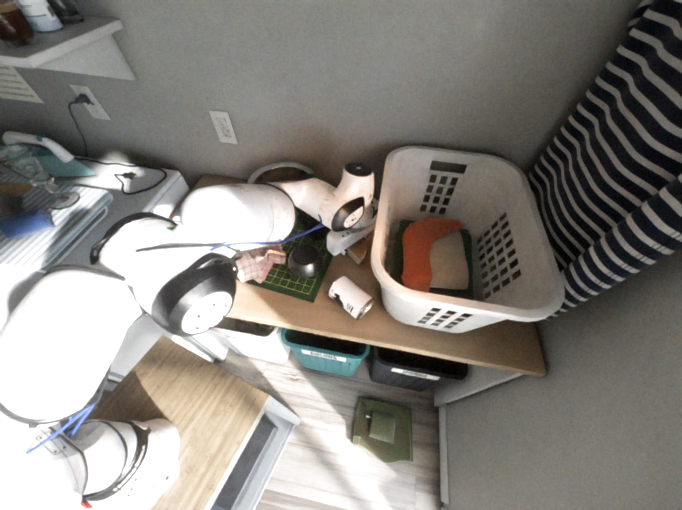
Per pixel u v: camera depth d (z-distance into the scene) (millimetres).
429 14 604
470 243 864
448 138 821
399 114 791
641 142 464
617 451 501
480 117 757
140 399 694
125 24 735
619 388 517
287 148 957
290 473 1253
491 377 911
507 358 707
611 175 515
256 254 833
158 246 346
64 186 831
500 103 719
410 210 974
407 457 1278
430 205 946
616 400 518
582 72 636
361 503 1198
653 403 456
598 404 553
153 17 710
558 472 623
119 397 696
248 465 1071
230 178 1113
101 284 310
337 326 747
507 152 822
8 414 285
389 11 613
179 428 659
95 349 311
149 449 557
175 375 730
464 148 837
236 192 392
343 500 1202
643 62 502
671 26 462
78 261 766
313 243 916
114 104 945
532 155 815
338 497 1208
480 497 922
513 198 751
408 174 873
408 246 786
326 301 792
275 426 1235
